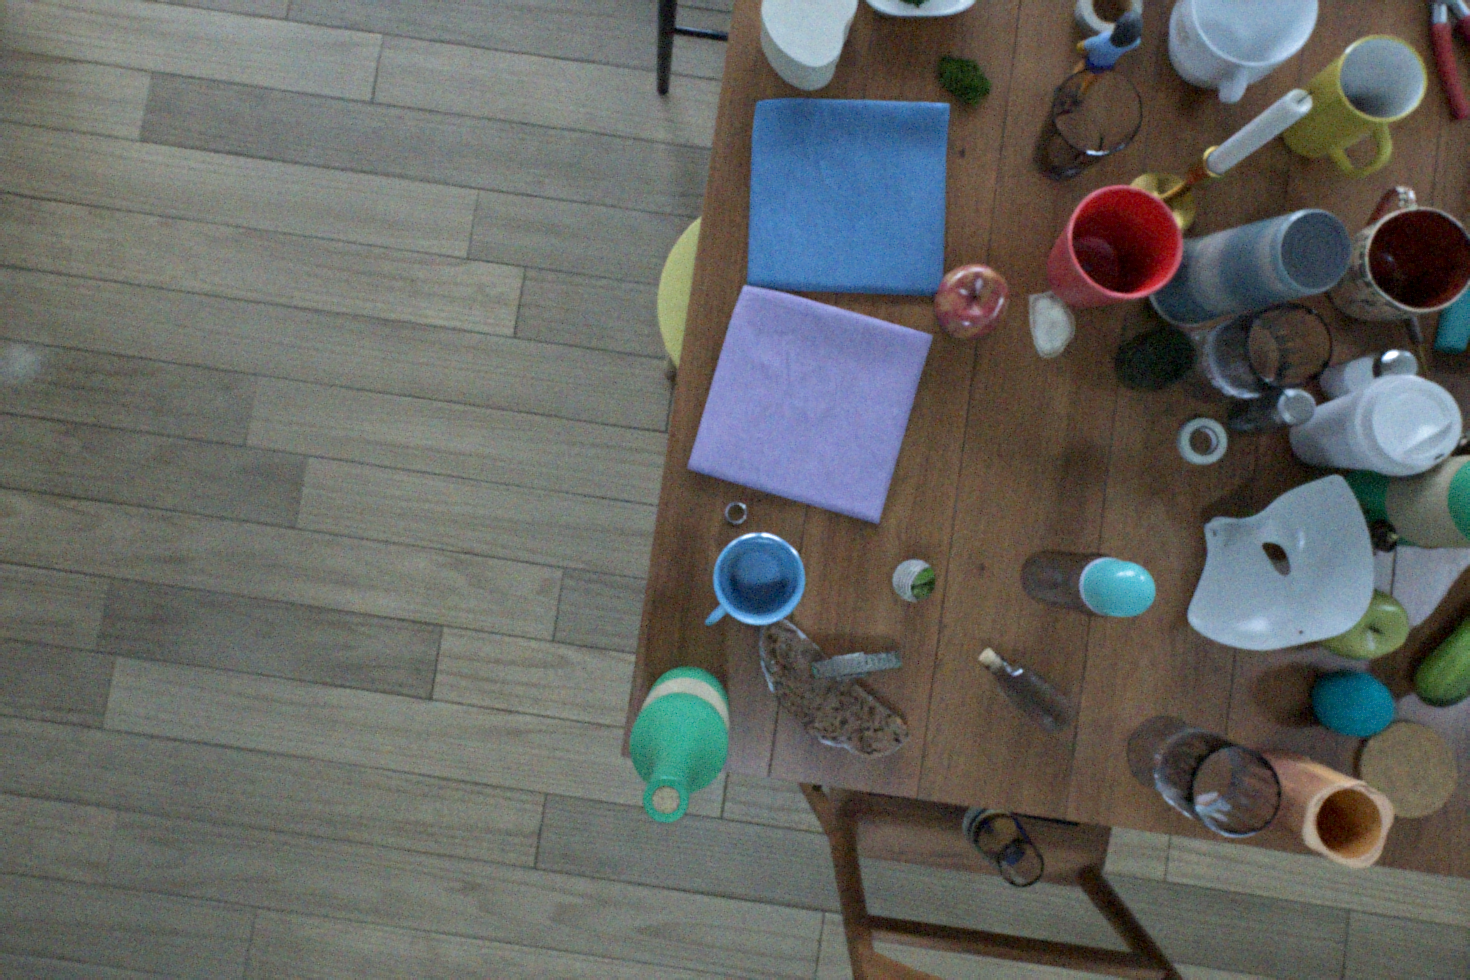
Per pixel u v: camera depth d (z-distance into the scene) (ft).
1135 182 2.903
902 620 2.831
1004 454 2.861
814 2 2.776
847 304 2.888
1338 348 2.882
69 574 5.252
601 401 5.313
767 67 2.933
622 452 5.296
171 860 5.159
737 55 2.935
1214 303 2.600
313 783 5.184
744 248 2.898
